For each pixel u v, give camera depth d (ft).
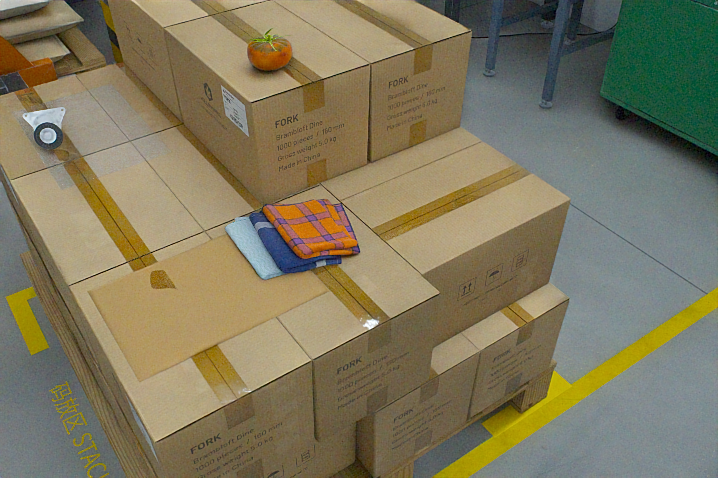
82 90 6.076
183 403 3.594
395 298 4.153
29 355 6.543
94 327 3.994
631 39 8.686
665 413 6.015
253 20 5.211
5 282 7.284
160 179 5.077
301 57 4.751
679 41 8.165
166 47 5.240
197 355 3.831
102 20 12.235
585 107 9.897
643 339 6.644
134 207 4.830
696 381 6.270
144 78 6.083
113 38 10.590
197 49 4.852
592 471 5.604
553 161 8.891
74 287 4.239
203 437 3.618
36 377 6.348
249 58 4.523
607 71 9.176
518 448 5.766
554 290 5.336
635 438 5.831
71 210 4.808
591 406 6.074
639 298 7.055
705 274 7.312
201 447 3.655
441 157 5.268
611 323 6.802
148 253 4.471
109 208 4.819
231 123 4.712
